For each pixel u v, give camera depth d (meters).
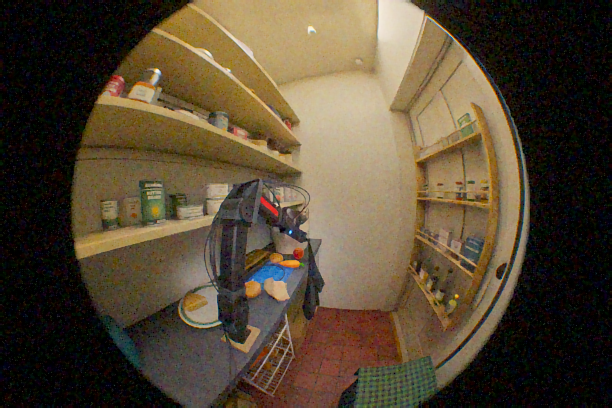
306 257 0.794
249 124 0.673
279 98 0.728
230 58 0.312
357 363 0.467
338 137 1.001
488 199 0.140
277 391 0.278
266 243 1.030
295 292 0.494
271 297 0.438
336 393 0.241
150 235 0.144
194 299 0.305
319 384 0.340
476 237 0.204
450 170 0.406
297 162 1.143
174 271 0.332
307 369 0.484
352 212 1.033
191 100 0.325
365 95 0.856
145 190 0.156
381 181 0.928
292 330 0.740
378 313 0.943
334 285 1.142
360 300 1.063
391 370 0.146
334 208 1.079
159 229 0.166
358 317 0.966
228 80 0.300
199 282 0.436
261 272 0.620
